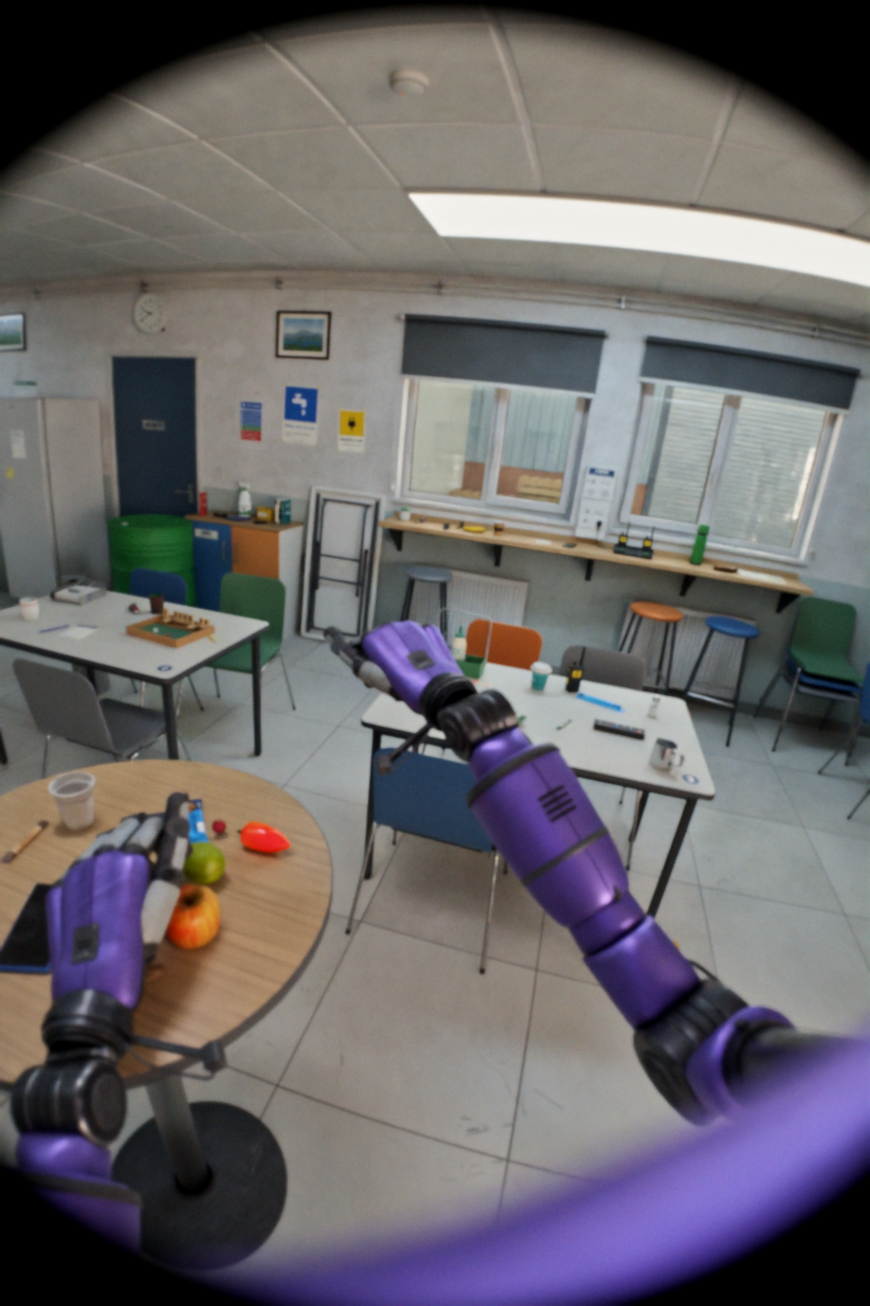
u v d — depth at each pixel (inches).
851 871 102.26
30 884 30.73
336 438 166.87
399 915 84.53
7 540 178.99
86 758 111.21
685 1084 20.53
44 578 180.30
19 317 176.91
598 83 51.72
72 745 114.68
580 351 142.15
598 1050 67.02
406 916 84.49
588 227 95.94
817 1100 2.16
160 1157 49.34
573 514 158.18
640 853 103.17
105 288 166.68
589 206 86.34
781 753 144.58
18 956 25.92
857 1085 2.17
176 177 86.92
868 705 122.11
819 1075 2.39
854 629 149.62
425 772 67.47
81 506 183.64
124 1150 49.52
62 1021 19.66
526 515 163.28
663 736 83.23
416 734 32.30
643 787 71.67
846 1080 2.25
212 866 31.94
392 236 116.18
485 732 29.55
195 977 27.13
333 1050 64.03
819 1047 15.59
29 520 173.71
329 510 173.60
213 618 108.97
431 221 102.73
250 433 172.54
